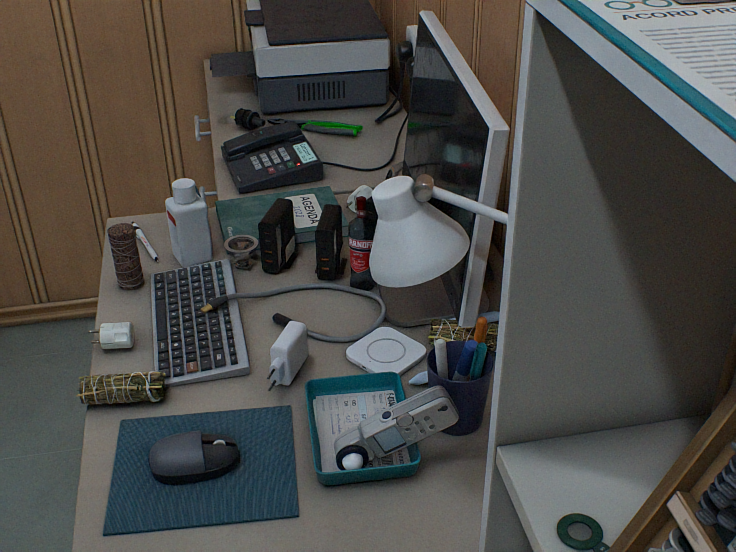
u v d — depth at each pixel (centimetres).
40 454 214.8
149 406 117.3
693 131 41.6
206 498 103.5
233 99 204.1
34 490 205.1
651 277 75.0
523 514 76.6
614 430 83.9
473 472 106.8
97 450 110.6
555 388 80.0
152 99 231.2
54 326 258.0
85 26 218.0
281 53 188.1
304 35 189.6
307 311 134.7
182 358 123.5
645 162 68.6
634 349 79.2
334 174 172.2
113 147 236.3
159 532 99.7
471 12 151.3
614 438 83.1
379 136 186.4
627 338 78.3
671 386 82.7
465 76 114.0
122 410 116.7
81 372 240.5
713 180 70.7
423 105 135.0
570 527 74.4
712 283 76.7
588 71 63.4
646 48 46.8
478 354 104.6
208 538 98.9
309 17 199.9
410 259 87.5
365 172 172.7
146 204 247.2
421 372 122.5
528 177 67.3
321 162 167.8
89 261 253.4
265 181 166.0
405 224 87.5
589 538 73.0
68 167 236.9
